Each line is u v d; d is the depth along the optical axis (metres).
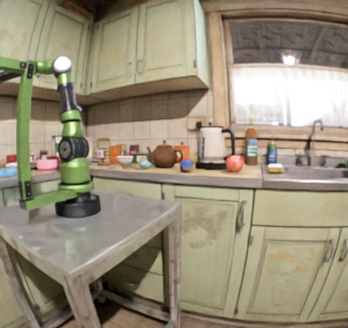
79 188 0.609
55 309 0.879
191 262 0.904
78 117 0.633
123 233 0.505
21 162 0.424
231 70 1.340
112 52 1.317
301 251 0.694
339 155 1.053
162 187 0.925
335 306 0.603
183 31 1.099
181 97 1.474
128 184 0.999
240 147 1.341
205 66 1.267
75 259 0.354
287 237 0.719
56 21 1.041
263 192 0.752
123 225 0.560
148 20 1.181
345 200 0.605
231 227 0.816
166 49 1.152
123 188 1.014
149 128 1.601
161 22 1.145
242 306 0.812
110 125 1.755
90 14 1.378
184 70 1.120
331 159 1.073
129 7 1.291
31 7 0.815
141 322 0.946
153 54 1.190
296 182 0.685
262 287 0.770
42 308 0.751
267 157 1.201
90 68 1.412
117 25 1.286
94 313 0.345
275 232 0.740
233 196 0.803
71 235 0.464
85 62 1.392
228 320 0.902
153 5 1.152
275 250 0.743
